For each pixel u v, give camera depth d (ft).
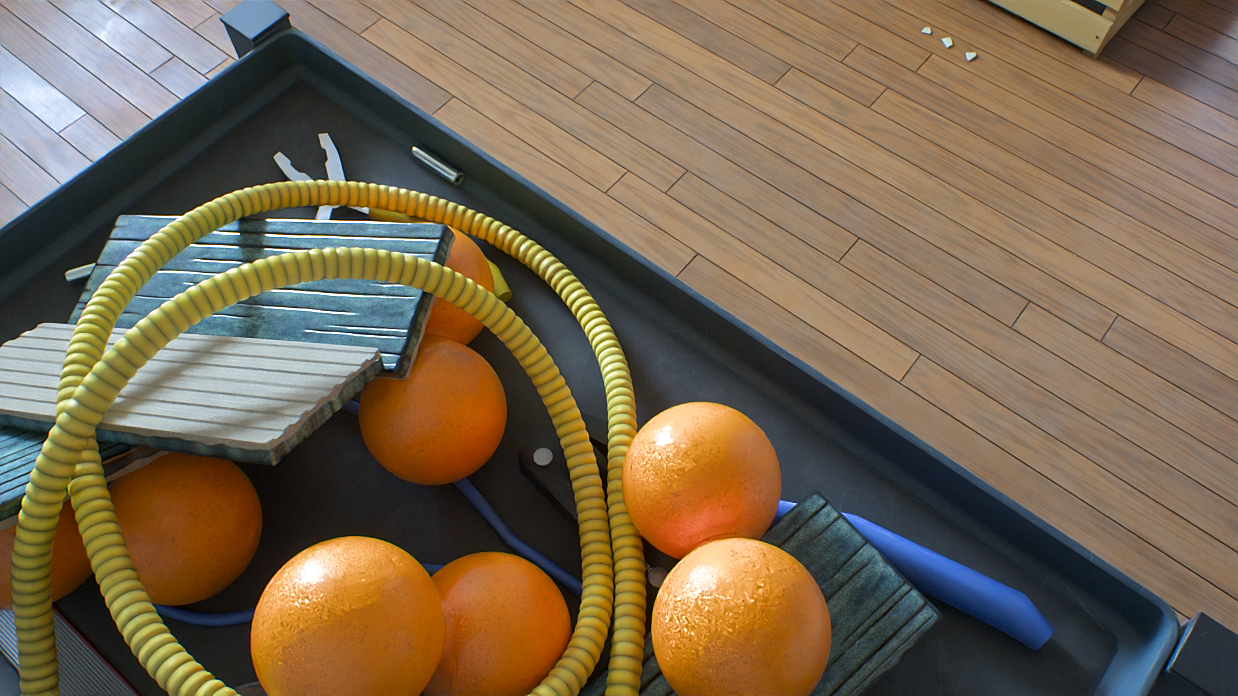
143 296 1.536
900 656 1.232
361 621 1.010
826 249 5.011
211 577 1.270
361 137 1.810
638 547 1.308
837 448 1.483
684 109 5.510
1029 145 5.345
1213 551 4.187
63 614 1.370
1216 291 4.852
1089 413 4.524
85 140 5.449
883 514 1.429
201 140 1.804
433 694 1.178
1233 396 4.559
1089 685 1.305
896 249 5.005
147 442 1.198
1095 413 4.523
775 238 5.050
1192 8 5.871
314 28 5.877
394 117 1.789
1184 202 5.134
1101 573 1.302
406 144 1.798
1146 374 4.623
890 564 1.289
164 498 1.240
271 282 1.237
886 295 4.865
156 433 1.183
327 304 1.392
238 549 1.288
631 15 5.901
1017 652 1.327
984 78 5.601
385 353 1.319
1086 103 5.495
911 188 5.204
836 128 5.424
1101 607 1.349
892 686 1.307
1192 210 5.107
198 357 1.349
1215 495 4.314
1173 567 4.154
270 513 1.441
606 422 1.452
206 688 1.035
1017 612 1.299
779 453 1.480
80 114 5.548
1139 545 4.204
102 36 5.865
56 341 1.483
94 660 1.335
